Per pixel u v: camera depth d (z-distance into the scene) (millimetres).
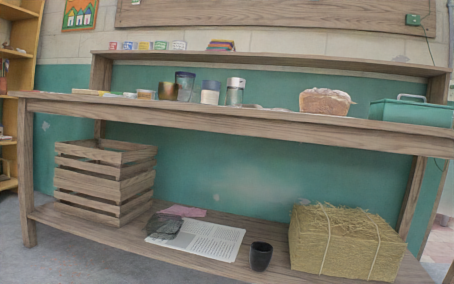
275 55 1127
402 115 710
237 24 1331
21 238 1176
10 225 1280
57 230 1330
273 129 767
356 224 892
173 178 1535
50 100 983
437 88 1035
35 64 1756
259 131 778
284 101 1328
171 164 1530
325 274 860
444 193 1836
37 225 1344
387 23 1142
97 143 1399
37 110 1007
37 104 1005
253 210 1425
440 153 651
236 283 1068
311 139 742
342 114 802
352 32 1209
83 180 1109
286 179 1362
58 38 1676
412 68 1006
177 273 1100
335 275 853
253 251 860
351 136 712
